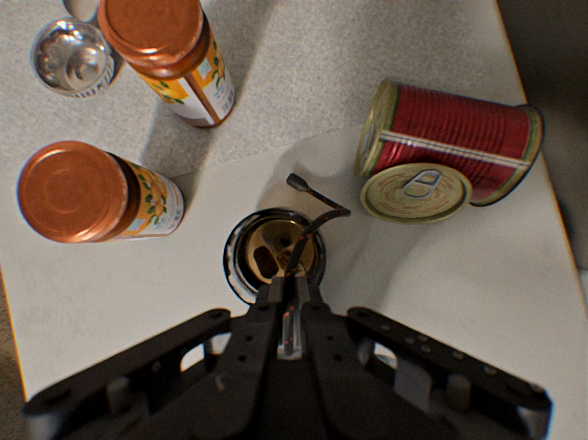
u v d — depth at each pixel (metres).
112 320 0.271
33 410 0.057
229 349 0.070
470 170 0.197
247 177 0.275
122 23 0.163
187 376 0.093
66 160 0.161
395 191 0.234
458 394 0.063
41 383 0.270
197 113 0.234
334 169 0.274
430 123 0.189
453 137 0.189
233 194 0.275
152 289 0.272
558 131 0.348
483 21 0.278
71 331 0.272
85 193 0.161
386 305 0.267
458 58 0.275
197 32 0.167
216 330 0.093
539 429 0.056
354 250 0.270
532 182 0.270
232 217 0.274
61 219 0.160
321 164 0.275
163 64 0.169
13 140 0.279
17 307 0.274
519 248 0.268
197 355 0.268
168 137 0.276
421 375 0.076
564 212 0.366
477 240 0.269
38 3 0.285
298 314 0.114
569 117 0.331
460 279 0.267
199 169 0.274
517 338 0.264
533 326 0.264
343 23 0.279
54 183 0.161
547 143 0.365
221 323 0.094
